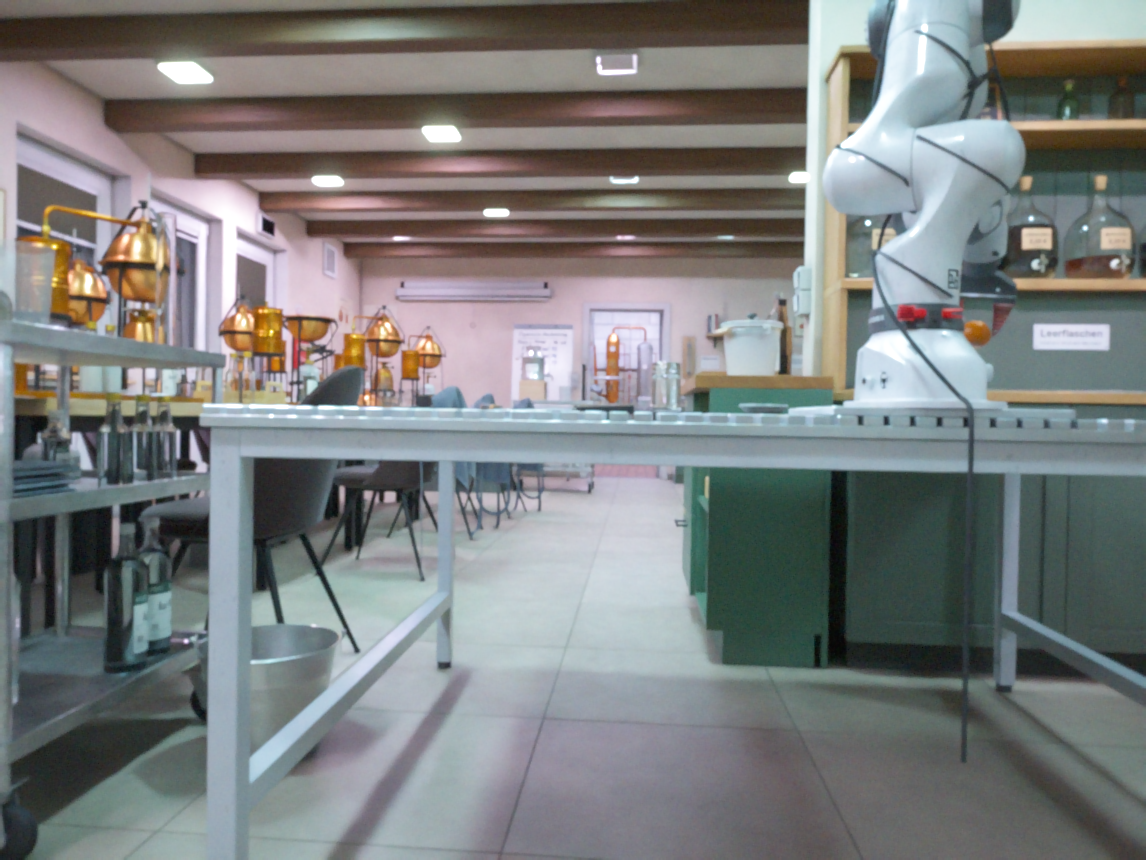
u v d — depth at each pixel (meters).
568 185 6.842
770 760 1.715
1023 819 1.478
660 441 1.004
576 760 1.698
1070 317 2.475
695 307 9.494
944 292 1.059
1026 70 2.610
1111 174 2.636
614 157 5.884
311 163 6.079
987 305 2.496
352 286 9.571
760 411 1.588
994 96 2.643
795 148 5.773
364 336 4.658
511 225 8.049
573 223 7.996
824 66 2.723
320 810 1.467
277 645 1.851
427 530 5.022
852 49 2.502
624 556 4.204
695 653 2.488
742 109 4.779
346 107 4.984
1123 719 1.990
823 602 2.353
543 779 1.607
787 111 4.757
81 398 2.128
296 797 1.514
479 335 9.717
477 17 3.866
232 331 4.619
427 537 4.735
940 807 1.518
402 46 3.974
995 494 2.273
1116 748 1.811
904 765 1.702
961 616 2.284
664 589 3.411
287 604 3.030
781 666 2.365
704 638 2.659
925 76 1.092
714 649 2.535
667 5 3.789
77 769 1.615
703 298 9.485
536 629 2.735
